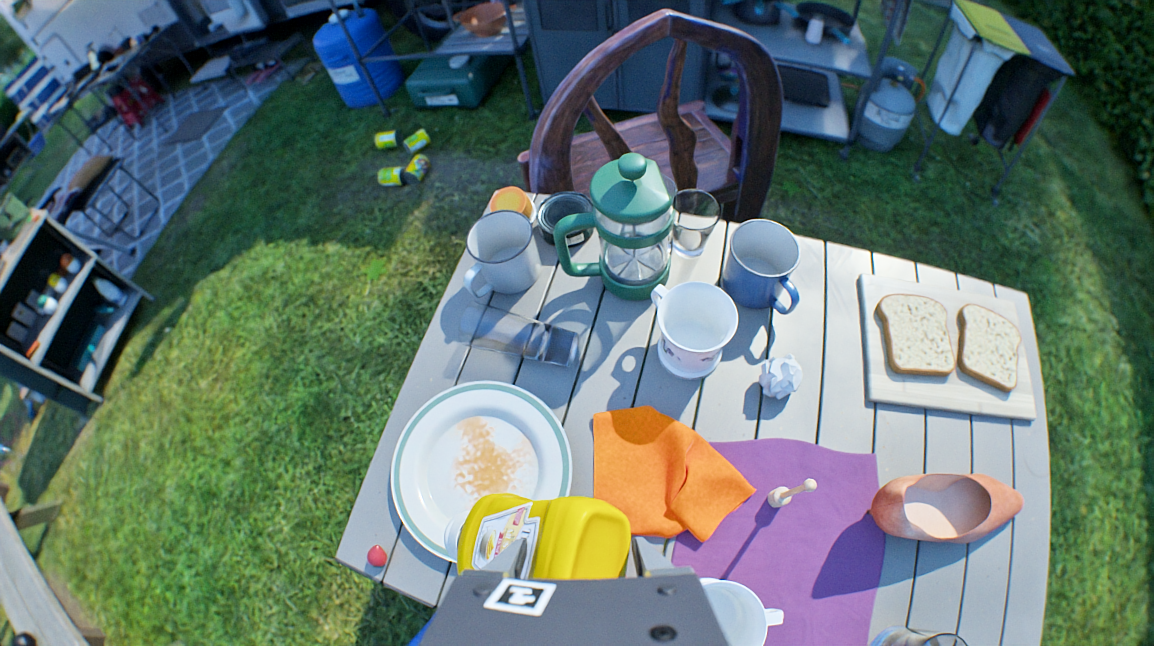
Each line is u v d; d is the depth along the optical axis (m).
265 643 1.004
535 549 0.211
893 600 0.383
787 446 0.486
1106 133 1.453
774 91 0.781
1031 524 0.376
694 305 0.531
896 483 0.379
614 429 0.525
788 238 0.532
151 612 1.054
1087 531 0.798
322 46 1.829
